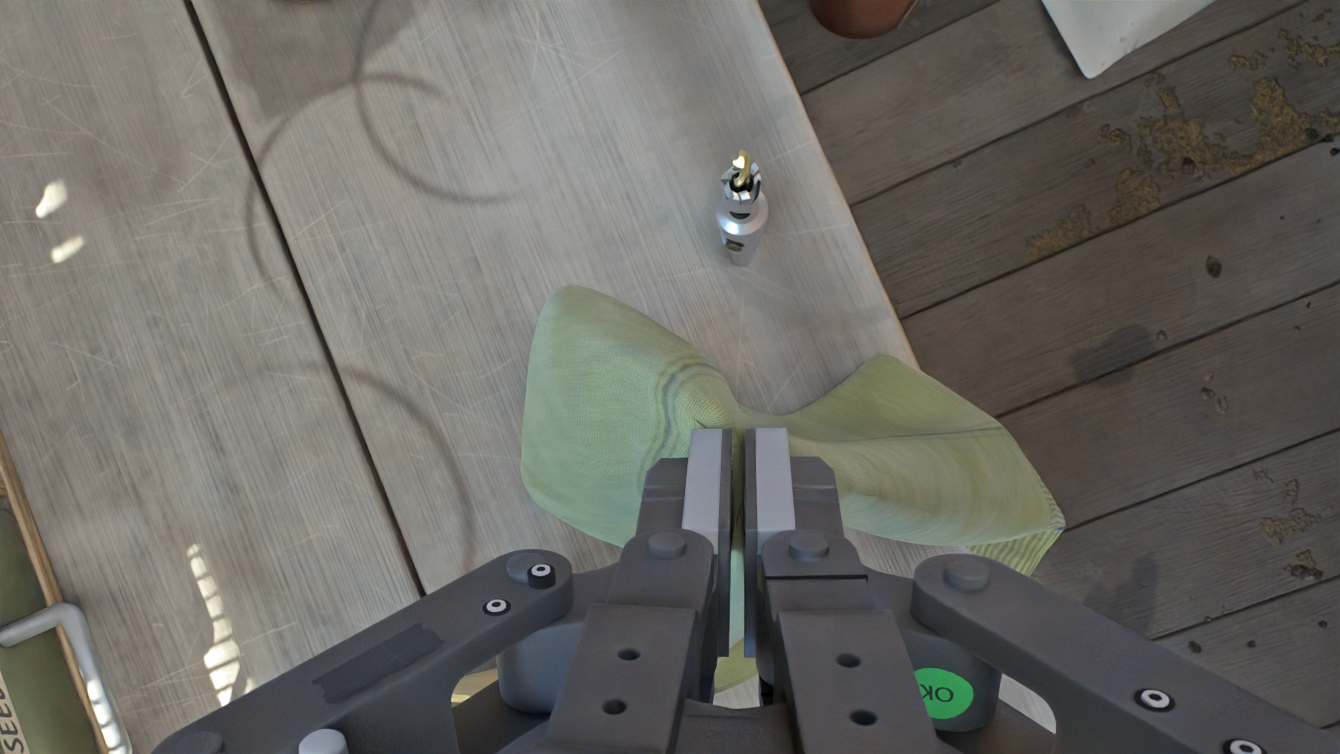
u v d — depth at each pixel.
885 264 1.174
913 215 1.168
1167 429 1.115
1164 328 1.114
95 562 0.437
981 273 1.153
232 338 0.423
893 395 0.352
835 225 0.373
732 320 0.381
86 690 0.430
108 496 0.436
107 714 0.385
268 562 0.421
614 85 0.389
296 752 0.114
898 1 1.076
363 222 0.411
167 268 0.429
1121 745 0.107
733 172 0.304
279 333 0.419
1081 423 1.133
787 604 0.126
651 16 0.386
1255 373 1.097
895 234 1.172
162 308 0.430
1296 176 1.087
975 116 1.153
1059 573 1.139
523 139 0.397
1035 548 0.361
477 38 0.400
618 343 0.206
